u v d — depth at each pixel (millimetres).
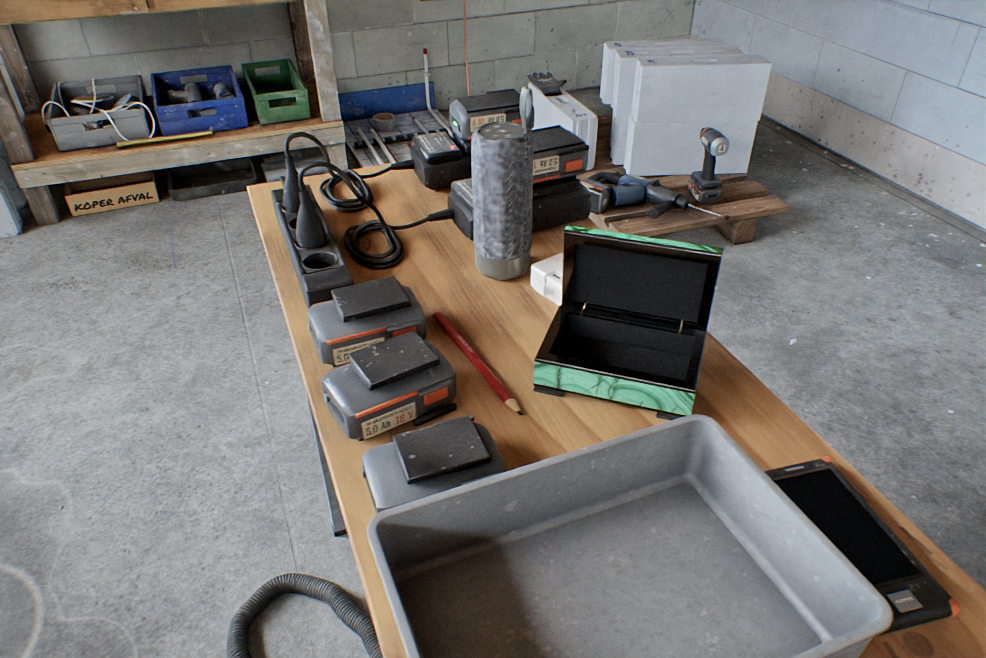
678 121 2674
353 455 715
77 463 1807
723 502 649
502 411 762
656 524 643
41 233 2707
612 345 827
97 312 2311
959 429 1877
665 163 2767
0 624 1472
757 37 3482
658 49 2709
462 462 646
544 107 2928
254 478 1762
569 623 569
